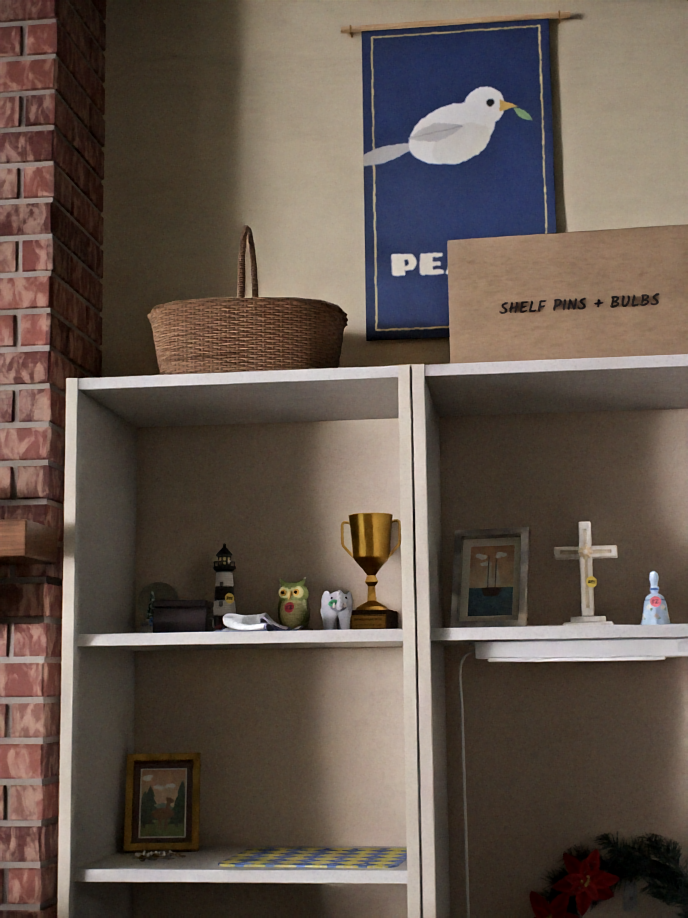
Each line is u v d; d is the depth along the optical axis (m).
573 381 2.425
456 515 2.697
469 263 2.437
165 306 2.516
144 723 2.715
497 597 2.500
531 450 2.697
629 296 2.377
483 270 2.431
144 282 2.855
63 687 2.365
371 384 2.429
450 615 2.498
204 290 2.837
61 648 2.544
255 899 2.640
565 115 2.796
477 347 2.414
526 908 2.577
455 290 2.435
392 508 2.715
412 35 2.843
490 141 2.790
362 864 2.329
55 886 2.474
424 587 2.314
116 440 2.660
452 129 2.803
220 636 2.364
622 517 2.658
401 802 2.633
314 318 2.506
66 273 2.638
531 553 2.669
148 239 2.868
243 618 2.412
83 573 2.439
